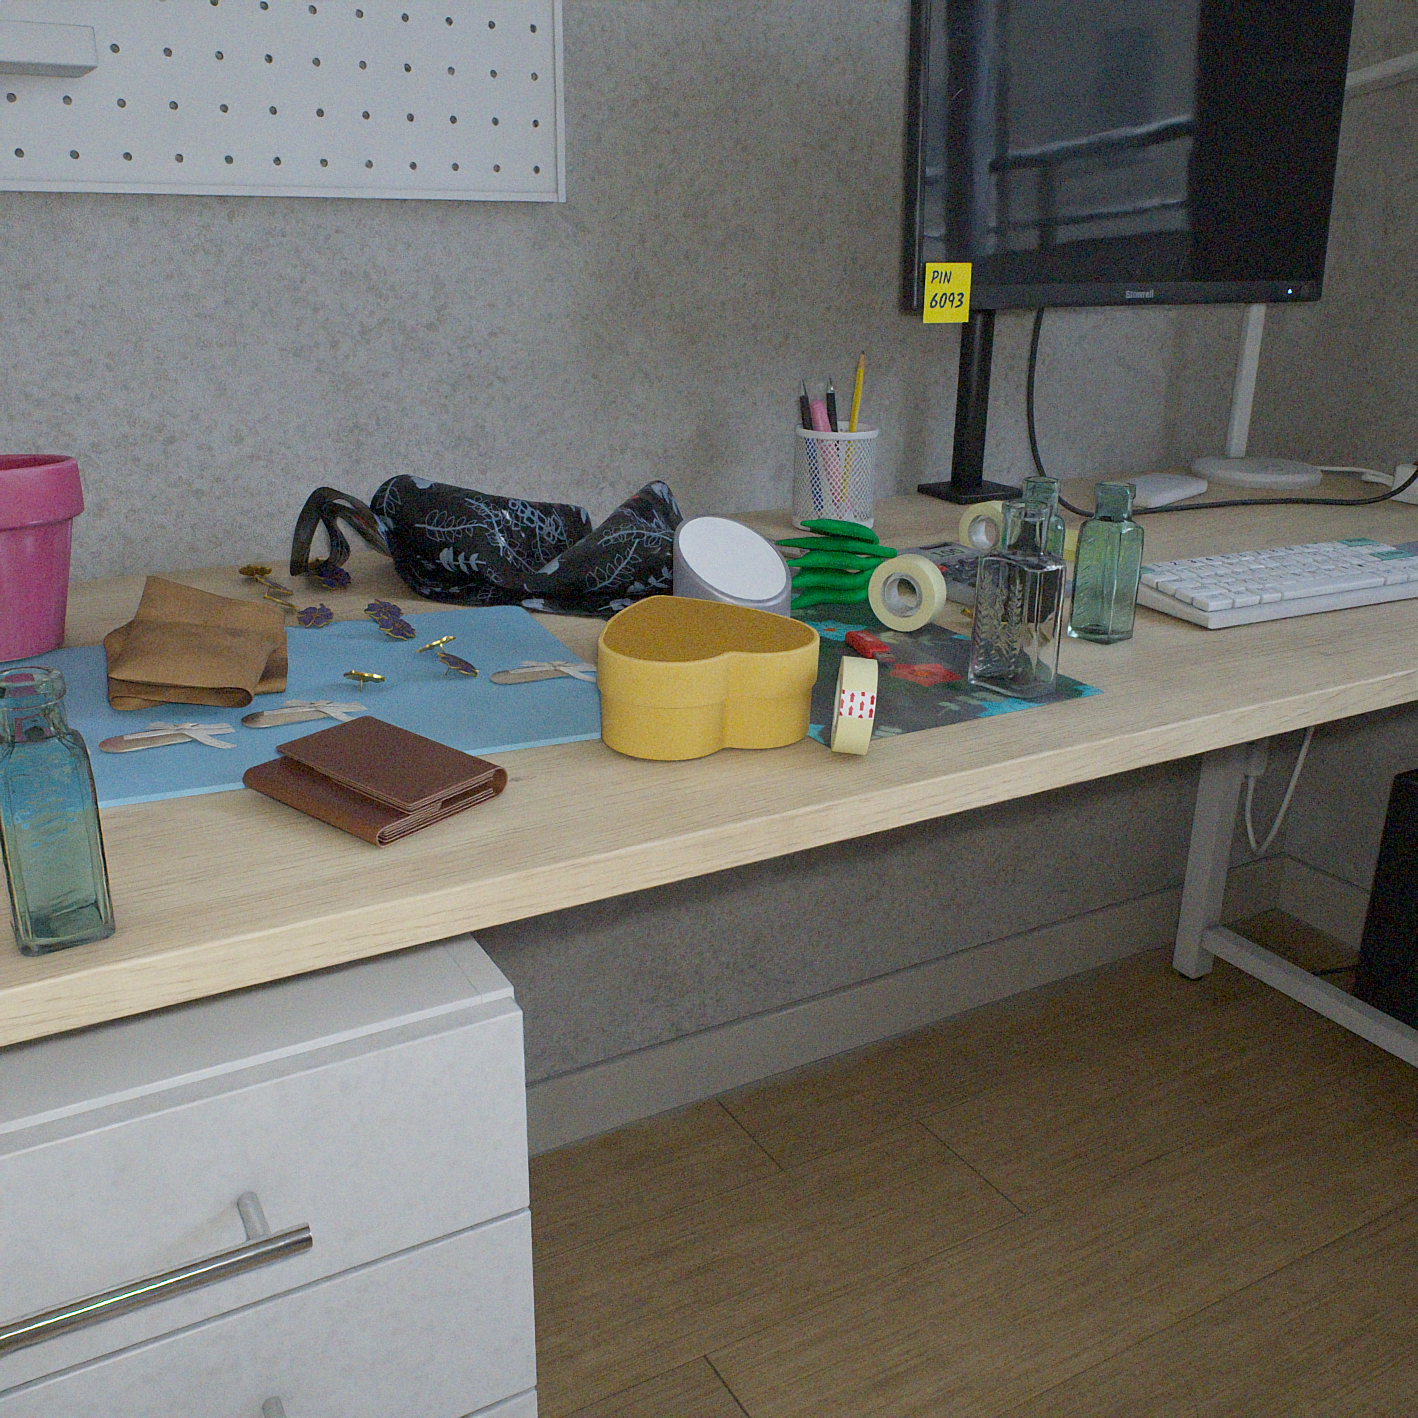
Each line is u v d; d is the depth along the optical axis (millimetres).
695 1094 1675
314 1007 696
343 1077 663
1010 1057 1779
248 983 591
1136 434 1731
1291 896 2147
